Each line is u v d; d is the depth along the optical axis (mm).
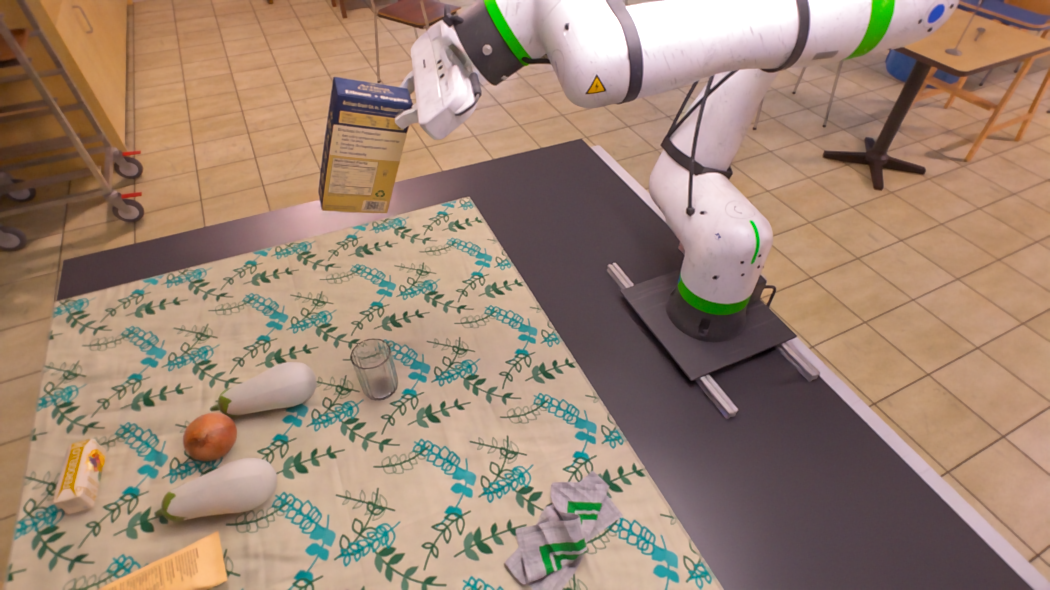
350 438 932
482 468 899
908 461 925
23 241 2532
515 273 1220
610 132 3384
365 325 1107
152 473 883
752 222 910
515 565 789
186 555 774
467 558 801
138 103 3534
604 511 852
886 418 2002
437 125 725
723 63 675
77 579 773
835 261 2593
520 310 1143
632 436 945
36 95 2674
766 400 1001
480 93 713
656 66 638
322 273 1209
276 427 944
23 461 1829
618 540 823
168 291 1163
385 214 1360
